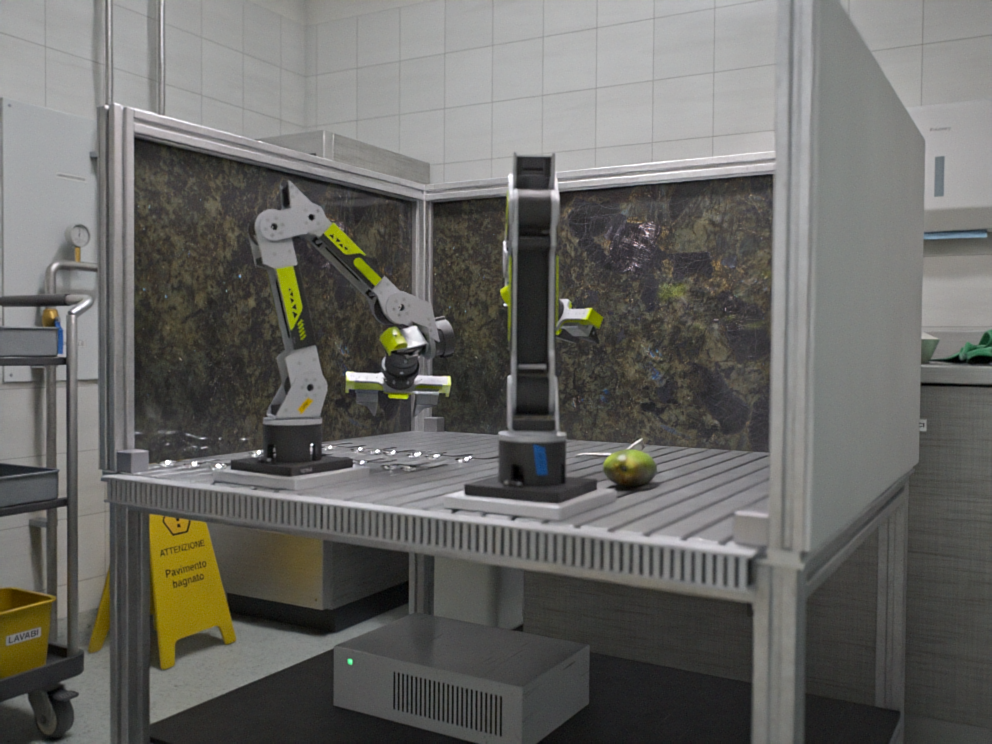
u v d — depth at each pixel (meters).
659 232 2.103
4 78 2.632
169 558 2.770
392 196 2.320
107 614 2.823
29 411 2.721
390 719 1.744
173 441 1.763
